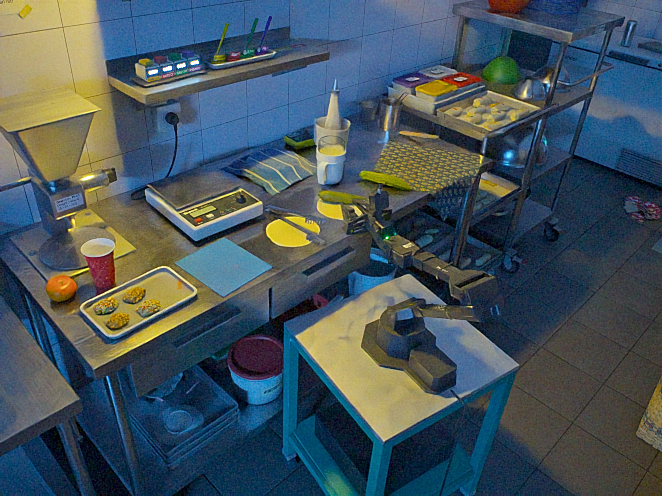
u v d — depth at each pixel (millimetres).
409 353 1530
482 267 2785
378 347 1563
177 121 1773
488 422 1679
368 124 2388
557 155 3029
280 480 1978
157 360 1361
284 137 2171
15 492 1642
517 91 2681
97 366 1214
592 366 2513
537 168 2884
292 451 1960
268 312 1598
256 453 2061
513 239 2986
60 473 1735
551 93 2496
